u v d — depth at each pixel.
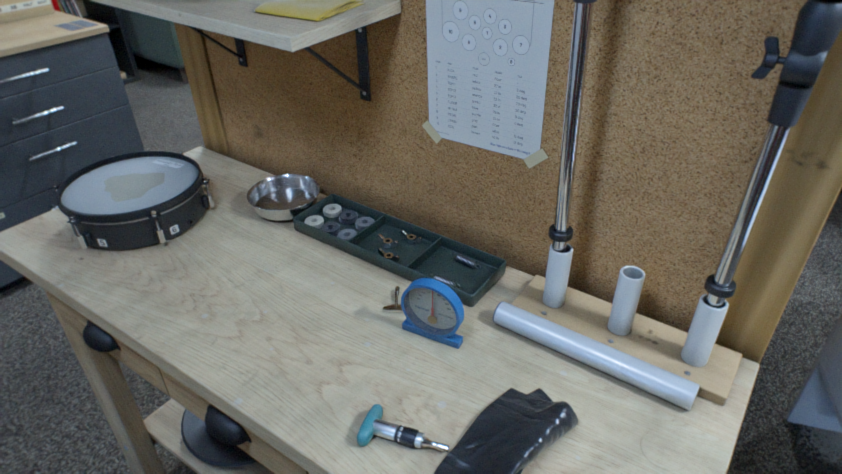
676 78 0.773
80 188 1.171
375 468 0.740
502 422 0.773
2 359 1.993
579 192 0.938
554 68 0.863
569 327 0.918
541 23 0.841
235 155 1.460
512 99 0.927
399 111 1.077
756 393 1.843
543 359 0.888
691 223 0.855
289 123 1.278
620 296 0.866
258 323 0.958
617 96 0.829
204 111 1.433
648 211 0.885
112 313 0.983
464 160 1.043
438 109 1.021
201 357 0.898
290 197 1.262
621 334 0.901
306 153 1.294
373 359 0.891
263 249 1.127
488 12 0.881
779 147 0.659
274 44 0.818
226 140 1.449
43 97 2.122
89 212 1.098
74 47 2.152
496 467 0.712
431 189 1.124
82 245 1.104
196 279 1.054
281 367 0.880
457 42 0.936
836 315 2.131
